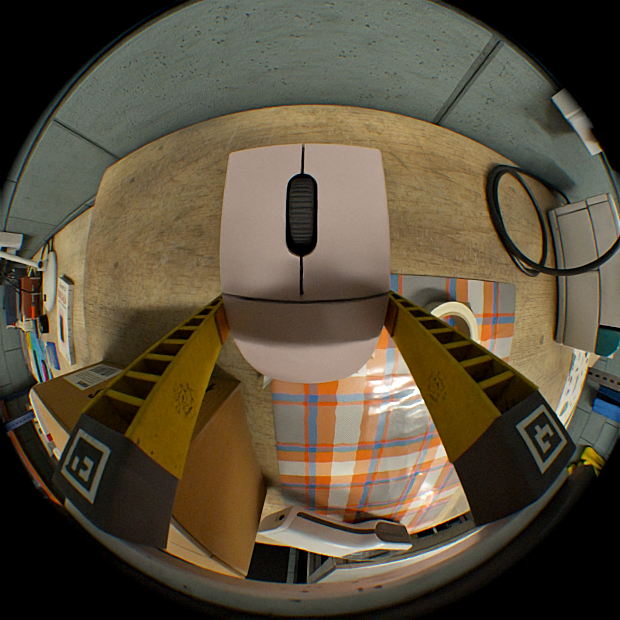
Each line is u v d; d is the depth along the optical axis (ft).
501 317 0.473
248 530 0.283
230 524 0.229
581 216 0.216
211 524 0.178
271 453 0.507
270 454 0.507
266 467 0.511
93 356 0.503
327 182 0.187
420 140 0.449
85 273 0.484
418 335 0.196
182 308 0.485
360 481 0.506
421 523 0.536
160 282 0.482
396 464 0.496
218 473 0.276
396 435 0.493
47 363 0.773
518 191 0.446
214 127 0.452
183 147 0.456
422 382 0.182
